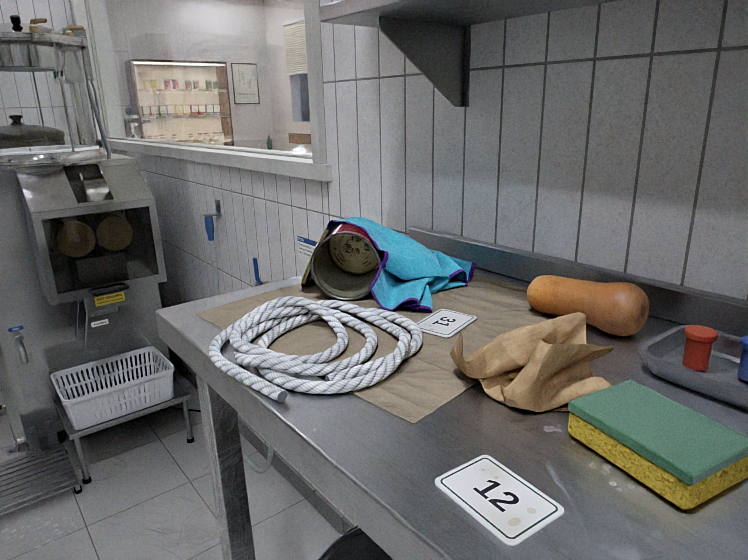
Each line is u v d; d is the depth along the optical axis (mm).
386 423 418
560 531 307
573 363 438
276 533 1438
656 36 568
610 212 652
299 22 6740
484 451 381
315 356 508
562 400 422
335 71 1022
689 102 557
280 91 7487
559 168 694
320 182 1146
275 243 1371
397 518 323
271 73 7575
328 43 1021
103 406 1632
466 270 750
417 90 864
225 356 539
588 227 680
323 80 1059
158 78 6712
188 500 1566
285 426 425
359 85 975
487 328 591
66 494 1597
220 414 691
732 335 508
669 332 519
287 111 7454
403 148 919
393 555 335
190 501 1562
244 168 1384
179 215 1916
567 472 357
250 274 1536
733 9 509
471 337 569
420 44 716
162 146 1858
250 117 7620
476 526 313
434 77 745
